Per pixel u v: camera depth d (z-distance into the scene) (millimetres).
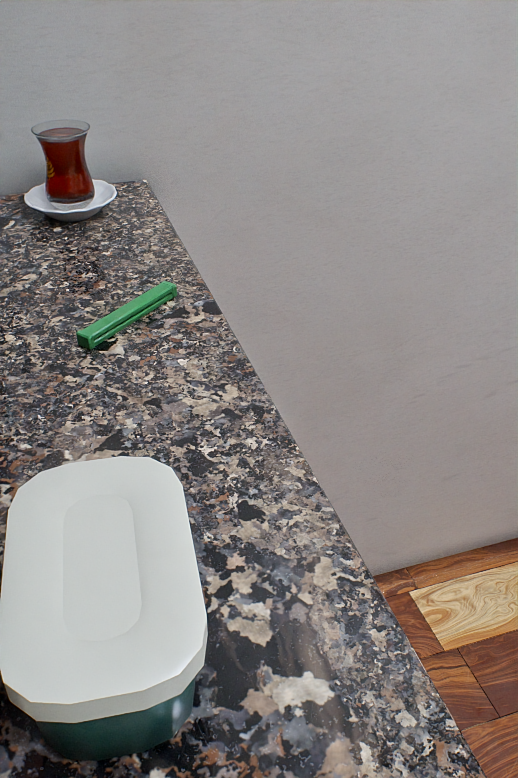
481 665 1397
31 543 351
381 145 1013
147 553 346
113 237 790
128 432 521
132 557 346
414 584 1553
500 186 1112
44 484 384
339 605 400
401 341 1224
